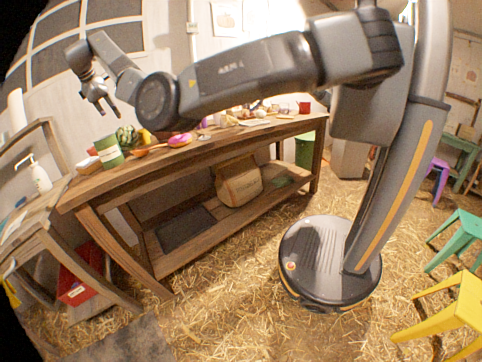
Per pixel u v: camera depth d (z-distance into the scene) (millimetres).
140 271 553
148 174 501
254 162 1191
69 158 518
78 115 490
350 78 177
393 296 729
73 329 321
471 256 789
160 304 695
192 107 207
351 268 641
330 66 166
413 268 858
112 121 670
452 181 1776
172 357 461
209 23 803
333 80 178
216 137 660
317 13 1404
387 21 128
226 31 909
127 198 463
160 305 690
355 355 501
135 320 568
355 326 629
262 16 1021
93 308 405
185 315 672
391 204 417
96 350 310
